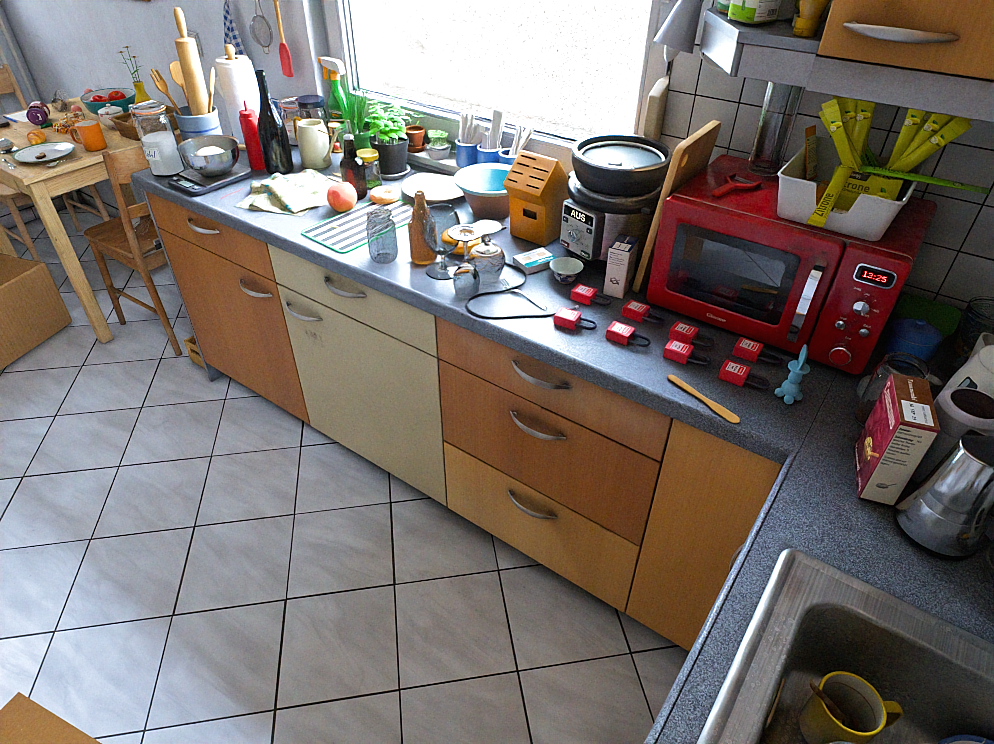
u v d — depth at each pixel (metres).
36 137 2.528
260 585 1.872
